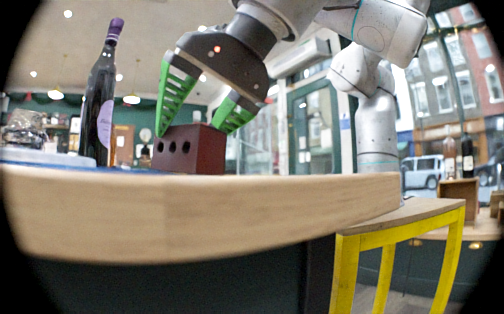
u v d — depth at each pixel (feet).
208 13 8.983
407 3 0.751
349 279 1.205
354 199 0.526
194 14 8.947
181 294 0.471
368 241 1.255
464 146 3.269
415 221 1.331
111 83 1.165
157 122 0.795
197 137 0.749
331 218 0.477
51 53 9.000
